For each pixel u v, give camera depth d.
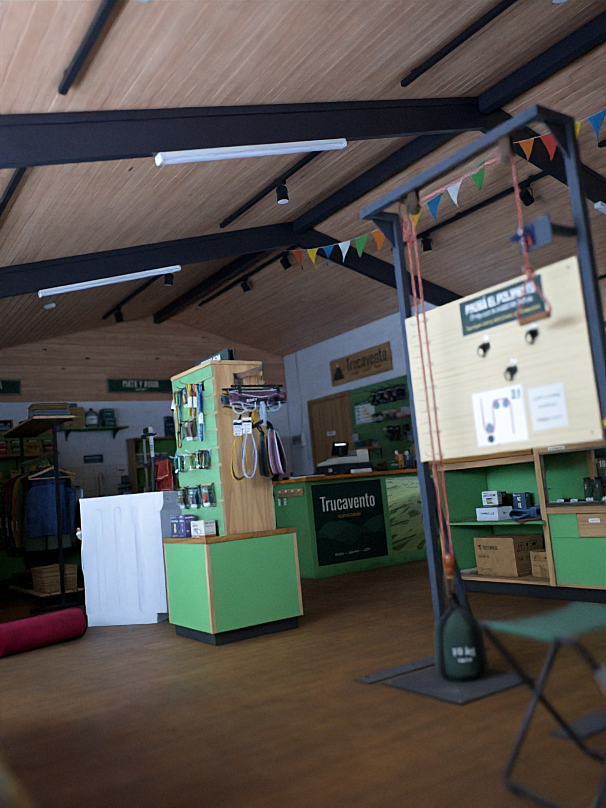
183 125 3.682
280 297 8.973
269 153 3.992
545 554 4.474
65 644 4.323
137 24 2.815
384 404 9.166
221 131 3.806
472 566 5.129
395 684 2.790
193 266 7.707
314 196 6.382
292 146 4.063
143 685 3.166
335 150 5.243
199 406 4.148
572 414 2.562
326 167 5.603
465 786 1.833
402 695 2.659
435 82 4.512
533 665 2.896
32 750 2.433
